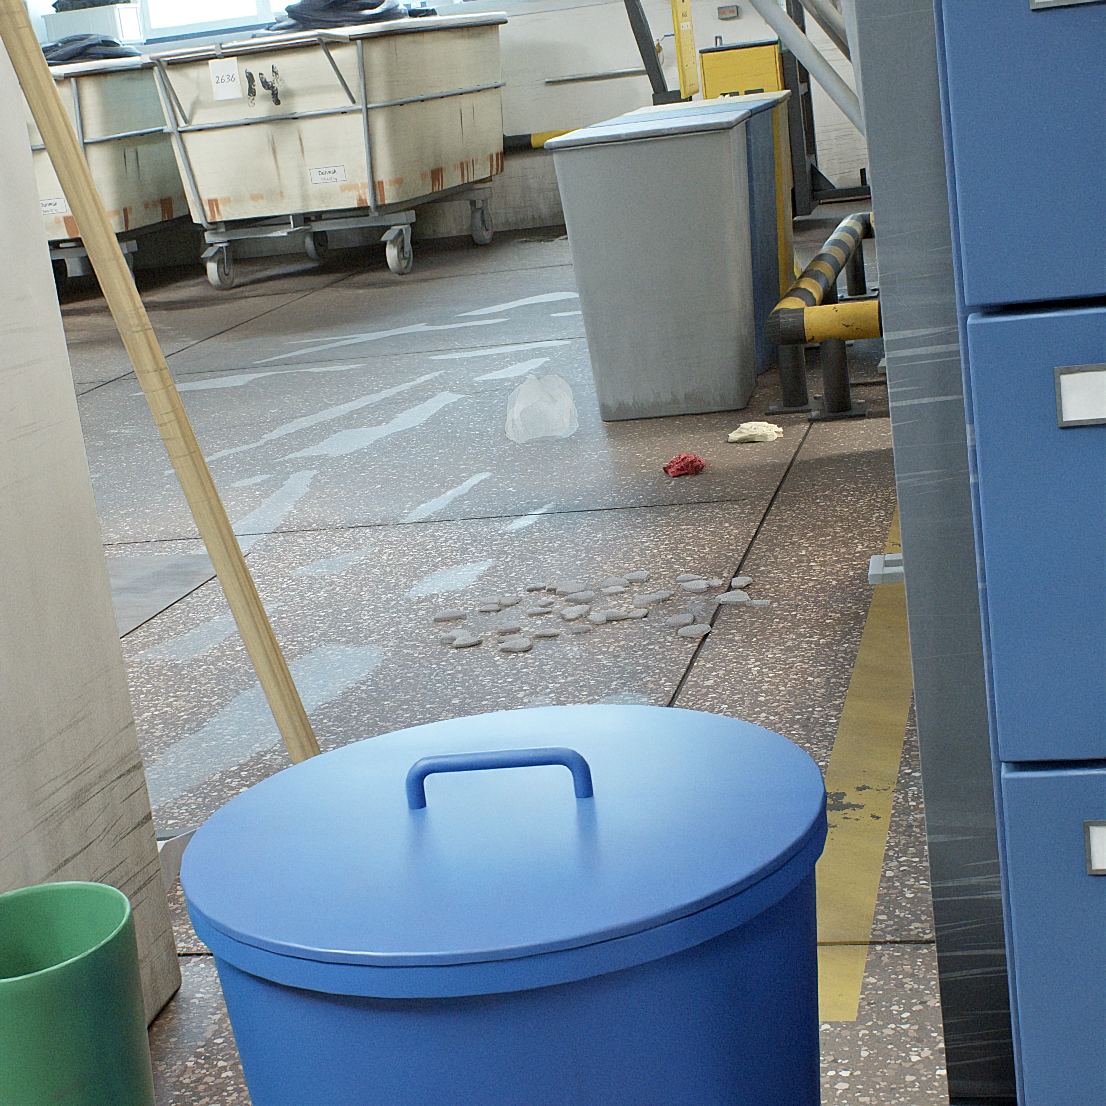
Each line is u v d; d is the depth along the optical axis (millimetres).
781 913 1019
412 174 8114
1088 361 752
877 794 2232
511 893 982
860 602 2949
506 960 937
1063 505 768
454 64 8465
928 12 1183
